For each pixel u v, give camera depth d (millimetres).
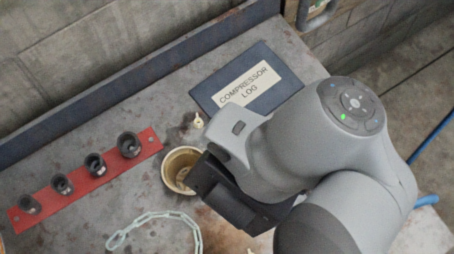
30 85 961
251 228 653
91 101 1040
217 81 1102
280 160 502
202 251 978
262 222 628
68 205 1026
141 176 1042
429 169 1931
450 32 2163
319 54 1708
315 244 422
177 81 1122
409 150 1966
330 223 431
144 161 1055
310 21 1198
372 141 449
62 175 987
